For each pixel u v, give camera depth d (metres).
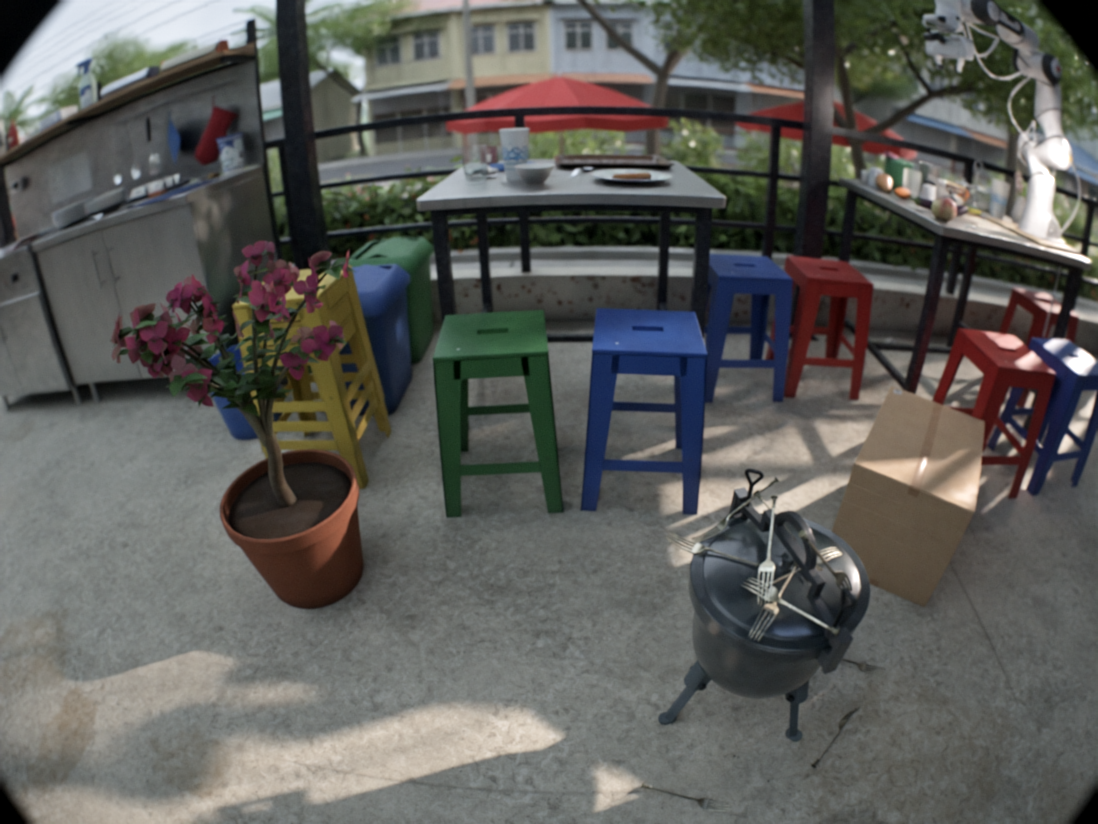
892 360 2.241
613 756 0.936
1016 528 1.319
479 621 1.220
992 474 1.542
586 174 1.672
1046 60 1.021
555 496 1.492
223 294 1.933
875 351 1.921
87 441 1.881
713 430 1.820
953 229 1.337
